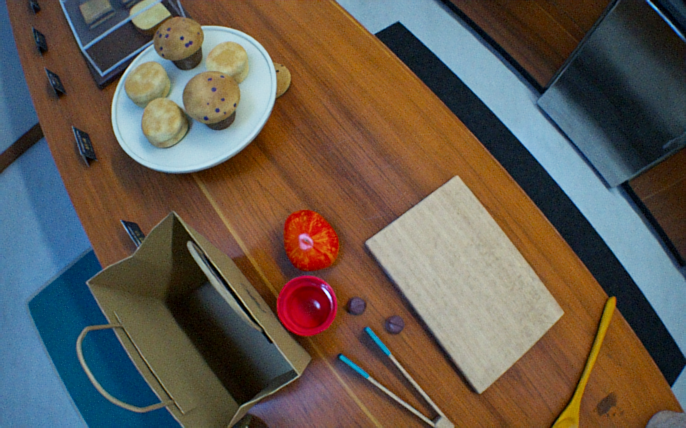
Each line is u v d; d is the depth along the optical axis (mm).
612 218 1653
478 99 1813
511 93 1837
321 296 595
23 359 1350
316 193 661
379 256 613
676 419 483
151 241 377
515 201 670
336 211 652
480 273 610
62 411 1299
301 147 686
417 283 602
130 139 572
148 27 720
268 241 632
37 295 1439
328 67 741
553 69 1612
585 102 1518
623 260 1591
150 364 340
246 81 609
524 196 673
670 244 1593
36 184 1602
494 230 633
